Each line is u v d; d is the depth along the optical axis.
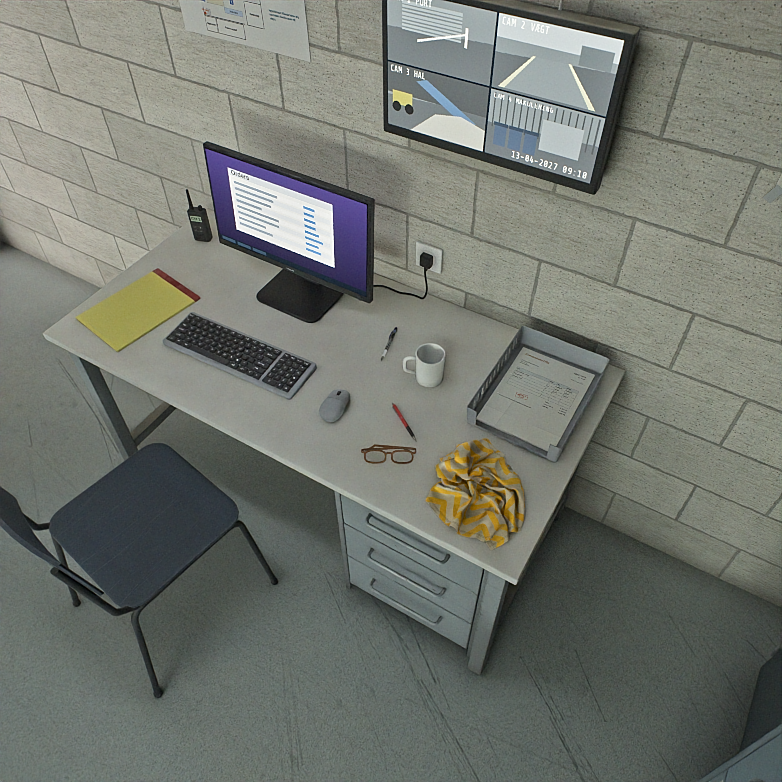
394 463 1.709
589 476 2.299
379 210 1.997
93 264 3.145
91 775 1.927
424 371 1.820
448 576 1.827
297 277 2.150
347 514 1.901
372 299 1.928
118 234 2.853
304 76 1.819
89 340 1.993
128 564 1.851
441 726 2.005
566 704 2.043
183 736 1.991
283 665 2.121
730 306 1.616
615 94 1.342
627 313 1.782
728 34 1.256
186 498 1.984
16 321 3.118
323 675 2.101
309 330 2.015
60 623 2.210
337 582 2.296
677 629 2.187
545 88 1.406
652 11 1.296
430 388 1.867
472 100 1.509
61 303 3.195
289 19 1.723
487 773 1.926
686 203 1.507
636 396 1.955
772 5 1.194
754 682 2.081
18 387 2.861
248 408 1.825
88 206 2.830
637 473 2.166
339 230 1.809
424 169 1.815
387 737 1.987
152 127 2.283
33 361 2.957
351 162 1.931
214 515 1.945
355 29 1.648
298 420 1.798
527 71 1.403
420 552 1.745
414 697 2.058
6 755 1.961
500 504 1.616
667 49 1.325
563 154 1.482
